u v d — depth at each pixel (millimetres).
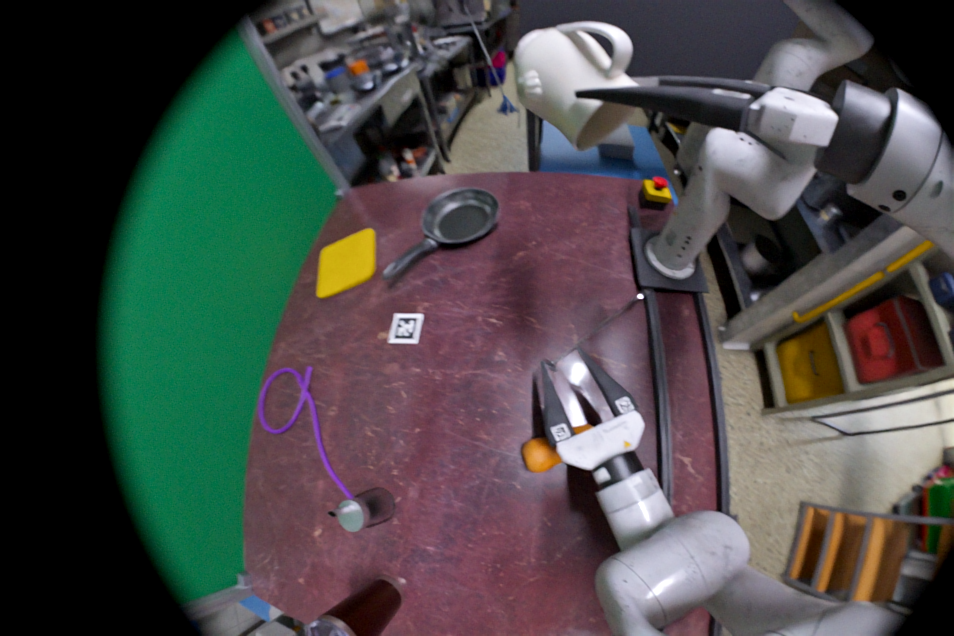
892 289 619
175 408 232
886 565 472
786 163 247
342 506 310
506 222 614
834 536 734
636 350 506
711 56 568
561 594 351
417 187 668
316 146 489
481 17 1511
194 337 280
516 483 419
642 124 2203
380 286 546
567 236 601
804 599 143
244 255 381
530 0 466
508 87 2510
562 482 421
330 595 313
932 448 1043
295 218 512
